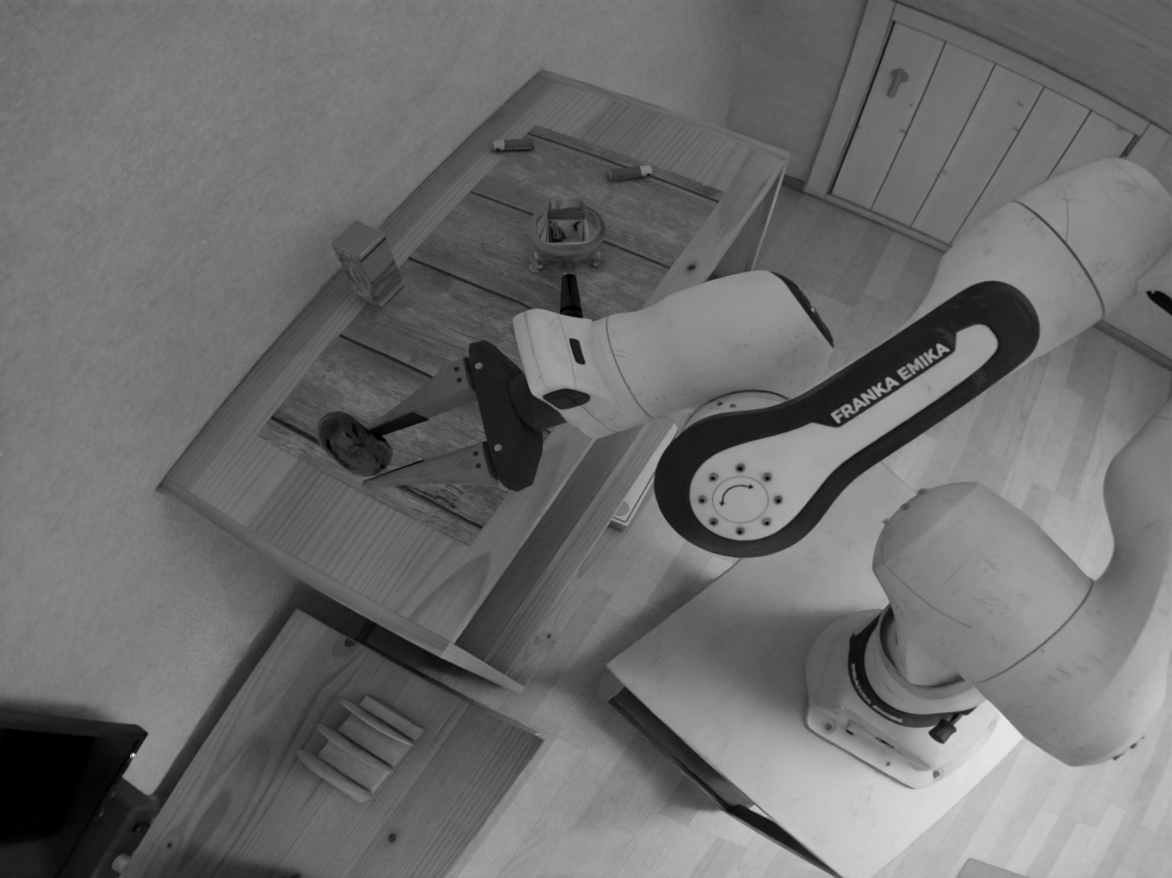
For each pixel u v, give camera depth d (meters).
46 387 0.569
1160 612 0.414
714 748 0.768
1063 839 1.440
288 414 0.814
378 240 0.776
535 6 0.914
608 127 0.982
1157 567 0.417
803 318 0.531
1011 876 1.407
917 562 0.481
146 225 0.587
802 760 0.761
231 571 1.016
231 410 0.817
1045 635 0.441
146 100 0.505
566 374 0.533
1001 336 0.453
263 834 1.023
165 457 0.773
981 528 0.471
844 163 1.990
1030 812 1.478
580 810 1.518
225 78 0.566
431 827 1.042
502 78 0.960
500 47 0.909
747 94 1.933
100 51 0.432
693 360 0.546
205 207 0.640
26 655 0.669
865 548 0.855
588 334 0.574
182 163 0.583
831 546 0.856
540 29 0.962
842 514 0.871
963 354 0.458
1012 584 0.453
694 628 0.820
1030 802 1.489
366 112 0.766
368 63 0.717
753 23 1.702
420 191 0.937
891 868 1.444
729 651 0.810
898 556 0.491
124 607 0.816
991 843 1.453
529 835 1.493
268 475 0.787
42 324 0.533
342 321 0.861
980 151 1.712
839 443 0.471
